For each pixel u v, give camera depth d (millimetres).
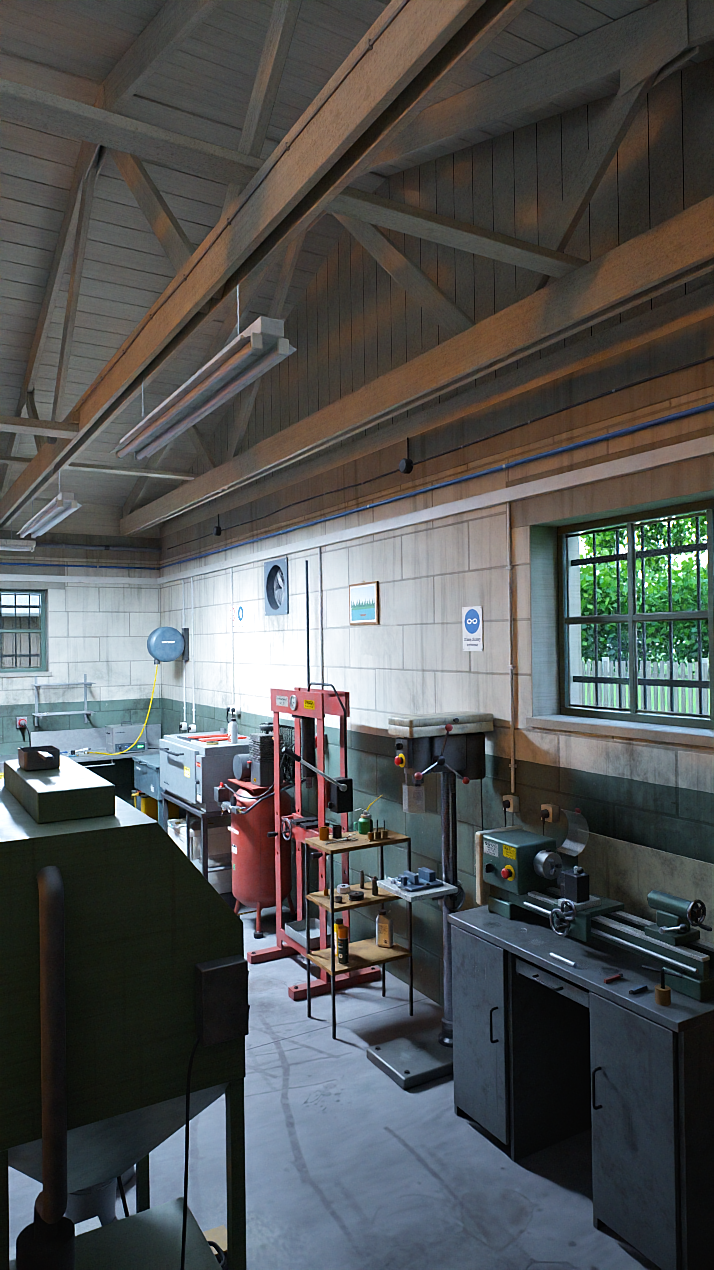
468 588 3991
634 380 3096
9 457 5573
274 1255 2518
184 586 7754
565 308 2855
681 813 2935
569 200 2878
